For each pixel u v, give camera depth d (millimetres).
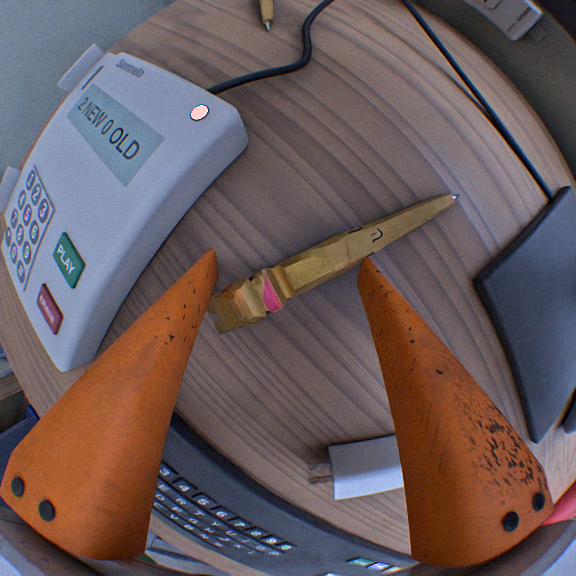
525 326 111
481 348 128
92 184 92
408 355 60
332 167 125
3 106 146
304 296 131
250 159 127
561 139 103
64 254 93
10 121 191
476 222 122
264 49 119
